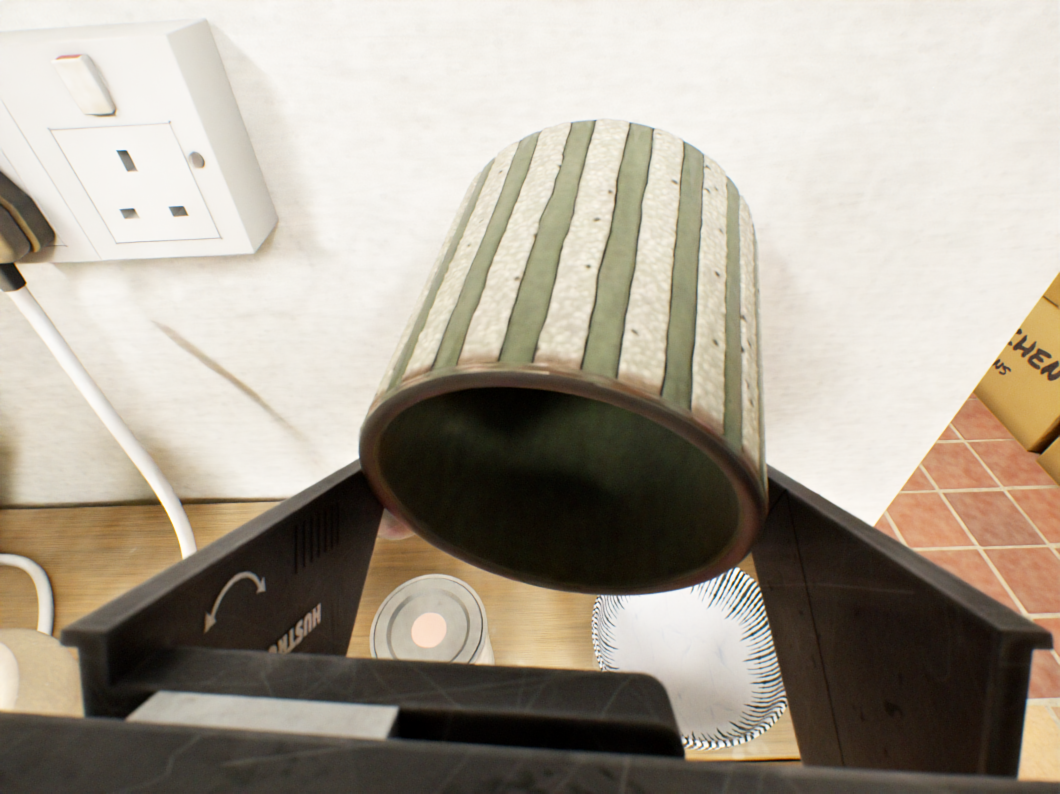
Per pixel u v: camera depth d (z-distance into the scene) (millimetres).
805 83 232
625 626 326
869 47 223
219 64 222
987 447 1377
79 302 307
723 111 240
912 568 63
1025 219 275
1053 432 1310
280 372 344
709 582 329
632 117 241
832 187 263
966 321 319
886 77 230
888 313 315
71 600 363
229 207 231
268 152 251
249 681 50
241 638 69
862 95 235
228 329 321
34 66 194
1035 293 306
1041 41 221
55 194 227
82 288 301
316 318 316
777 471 110
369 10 214
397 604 292
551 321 82
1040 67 228
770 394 359
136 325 318
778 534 100
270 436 385
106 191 226
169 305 309
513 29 218
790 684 94
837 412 371
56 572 380
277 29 218
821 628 83
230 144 229
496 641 332
